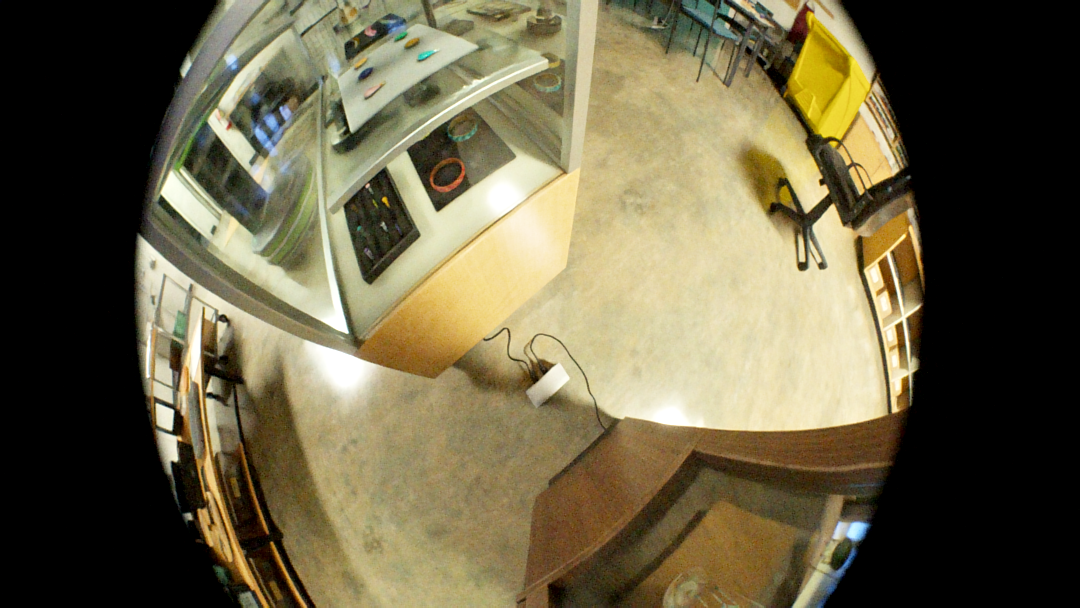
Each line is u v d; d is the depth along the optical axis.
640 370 0.821
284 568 0.401
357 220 0.449
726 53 1.733
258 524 0.453
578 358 0.850
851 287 0.779
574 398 0.810
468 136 0.503
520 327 0.895
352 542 0.628
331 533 0.628
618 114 1.223
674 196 1.035
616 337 0.863
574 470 0.635
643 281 0.919
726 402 0.745
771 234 0.953
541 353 0.863
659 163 1.100
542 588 0.236
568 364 0.846
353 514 0.675
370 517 0.678
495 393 0.830
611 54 1.480
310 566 0.528
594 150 1.134
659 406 0.776
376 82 0.264
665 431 0.412
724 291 0.882
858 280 0.780
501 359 0.864
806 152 1.219
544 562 0.301
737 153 1.138
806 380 0.694
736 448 0.202
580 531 0.328
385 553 0.627
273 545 0.439
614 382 0.816
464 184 0.466
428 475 0.745
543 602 0.204
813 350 0.730
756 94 1.448
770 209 1.004
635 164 1.099
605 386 0.815
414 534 0.667
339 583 0.528
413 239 0.434
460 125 0.527
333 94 0.734
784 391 0.708
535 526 0.460
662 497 0.272
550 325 0.891
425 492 0.724
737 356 0.794
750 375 0.761
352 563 0.587
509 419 0.801
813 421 0.614
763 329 0.811
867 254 0.671
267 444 0.739
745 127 1.236
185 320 0.482
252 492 0.519
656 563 0.235
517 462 0.755
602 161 1.109
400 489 0.725
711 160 1.111
